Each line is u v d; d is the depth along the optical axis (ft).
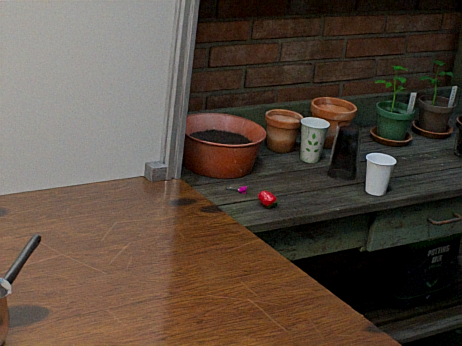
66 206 7.828
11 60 7.506
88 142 8.112
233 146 9.099
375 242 9.491
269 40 10.302
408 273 10.923
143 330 6.371
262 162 9.756
